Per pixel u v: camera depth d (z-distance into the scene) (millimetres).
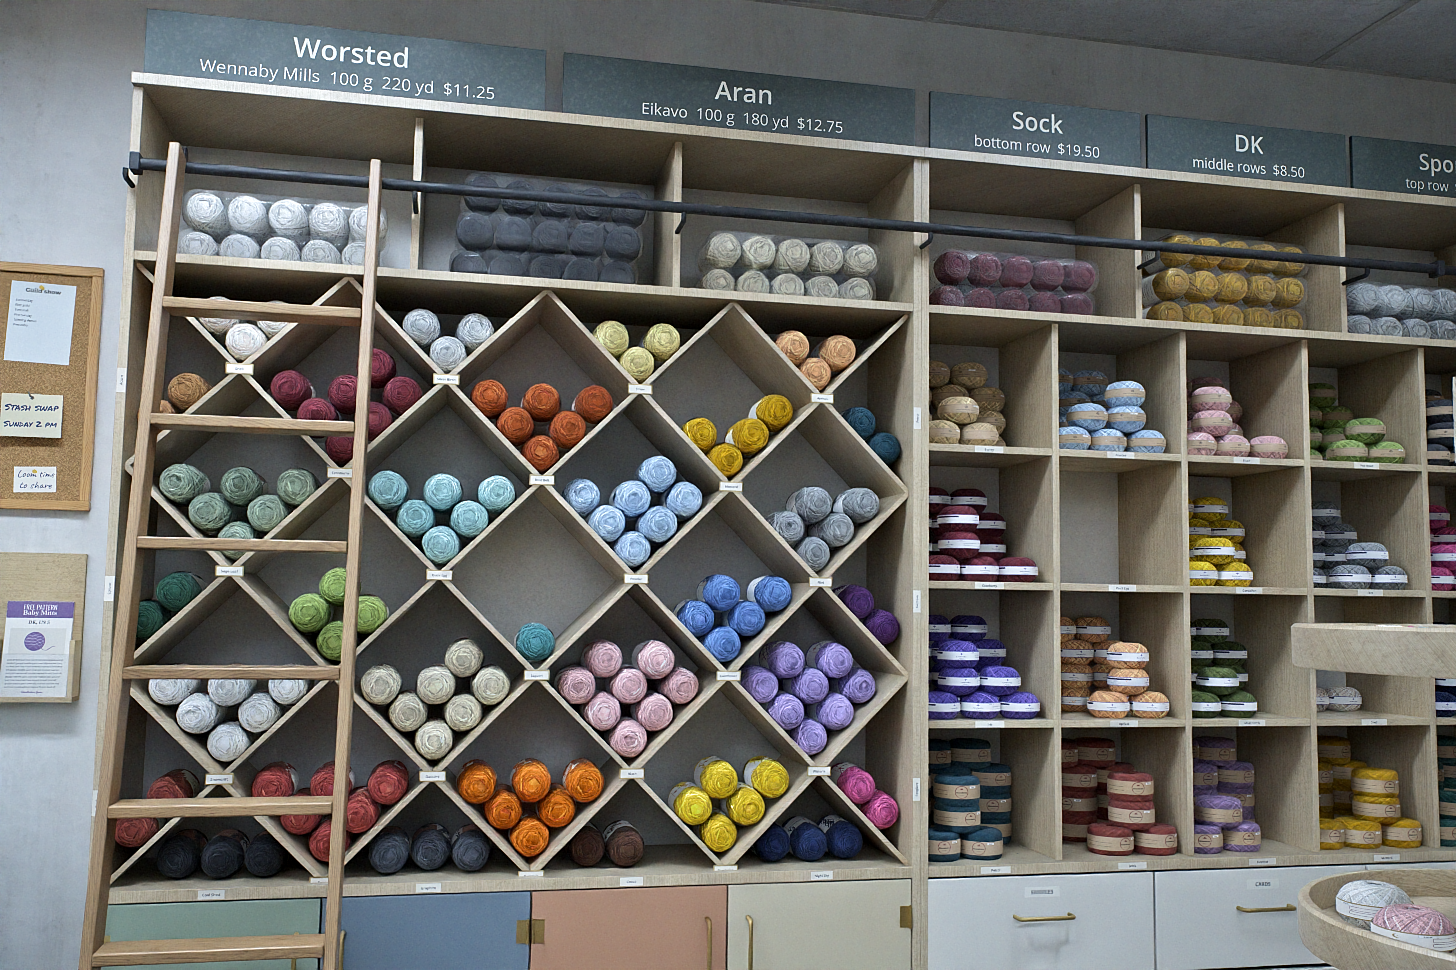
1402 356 3427
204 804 2240
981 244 3475
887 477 3050
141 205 2730
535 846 2818
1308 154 3307
